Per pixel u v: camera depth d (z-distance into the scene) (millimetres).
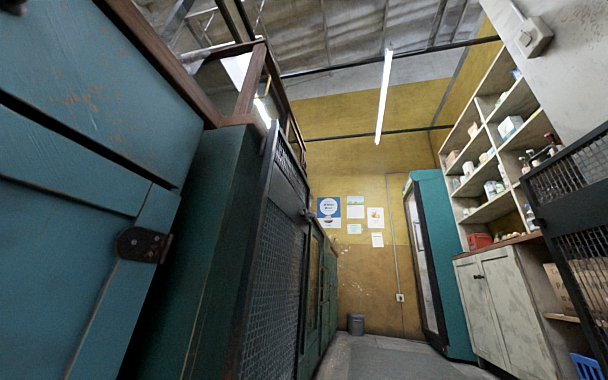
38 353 184
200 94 375
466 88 2283
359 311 2592
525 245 1184
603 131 468
